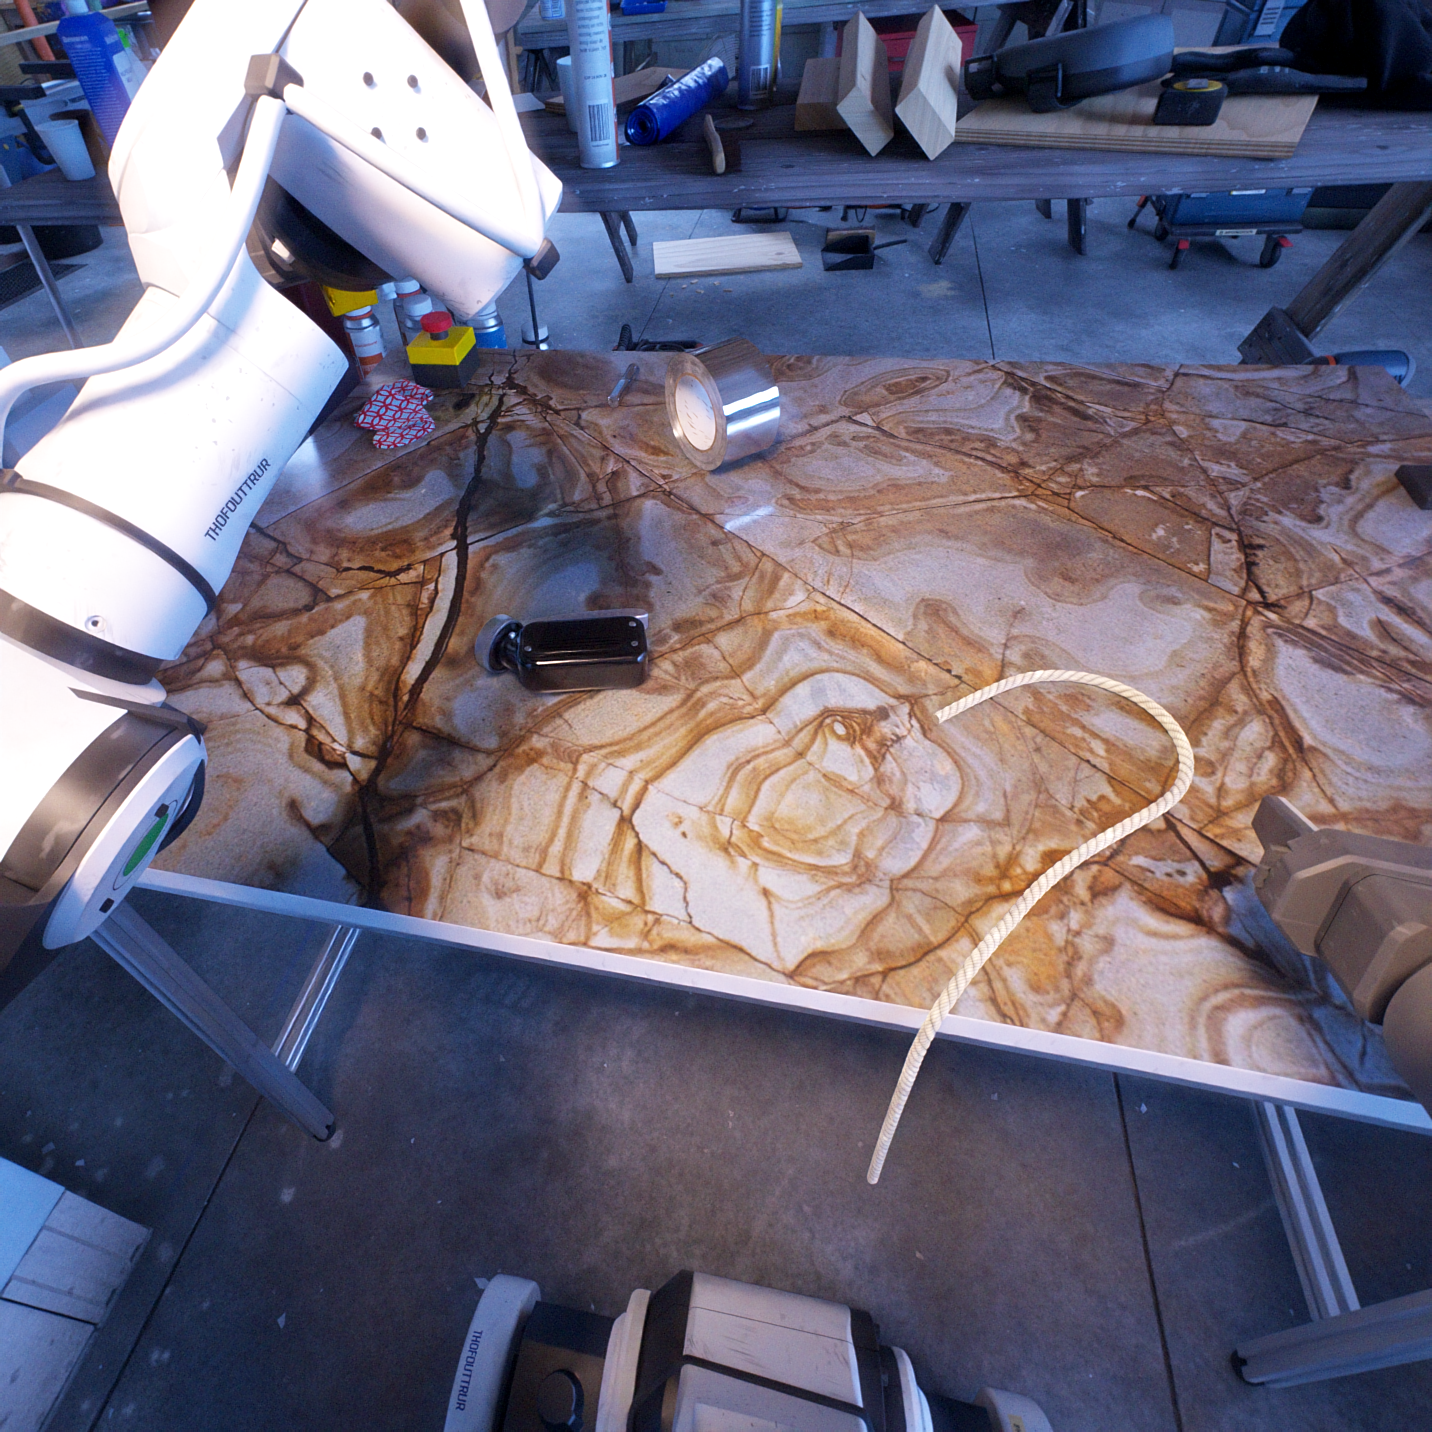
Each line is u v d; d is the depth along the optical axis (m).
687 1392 0.457
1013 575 0.733
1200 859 0.527
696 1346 0.496
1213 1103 1.126
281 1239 1.101
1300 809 0.546
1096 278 3.051
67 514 0.259
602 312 3.193
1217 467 0.823
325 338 0.287
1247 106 1.191
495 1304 0.887
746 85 1.493
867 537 0.789
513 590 0.775
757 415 0.825
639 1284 1.035
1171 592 0.702
